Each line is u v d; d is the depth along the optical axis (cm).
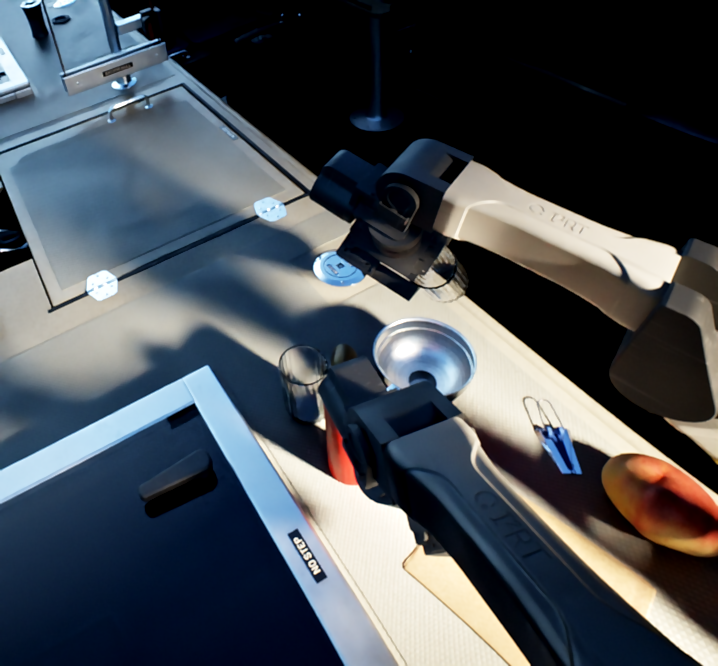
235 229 127.5
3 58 210.1
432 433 46.3
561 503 77.1
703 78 297.1
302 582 71.2
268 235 124.3
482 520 39.0
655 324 51.4
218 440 87.0
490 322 99.4
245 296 112.5
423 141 66.1
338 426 59.0
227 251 122.7
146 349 106.9
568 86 311.1
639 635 32.9
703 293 54.3
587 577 35.2
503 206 58.9
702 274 53.5
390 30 357.4
